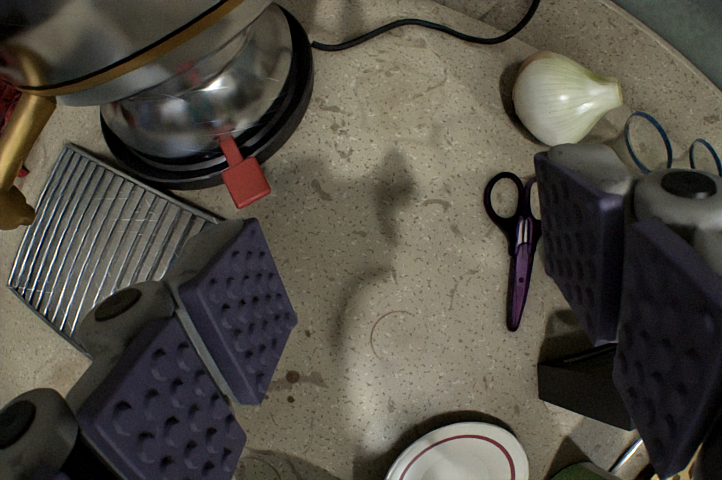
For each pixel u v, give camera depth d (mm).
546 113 260
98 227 281
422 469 258
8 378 266
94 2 92
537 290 291
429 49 329
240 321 57
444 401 275
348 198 302
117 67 132
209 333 52
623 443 265
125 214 283
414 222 300
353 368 280
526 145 314
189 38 142
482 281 292
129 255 288
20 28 83
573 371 225
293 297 288
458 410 274
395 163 308
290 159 307
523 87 269
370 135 312
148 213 286
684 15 195
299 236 296
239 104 254
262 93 260
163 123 243
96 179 288
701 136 284
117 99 161
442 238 298
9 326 276
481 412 274
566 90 247
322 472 264
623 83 303
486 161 310
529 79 262
